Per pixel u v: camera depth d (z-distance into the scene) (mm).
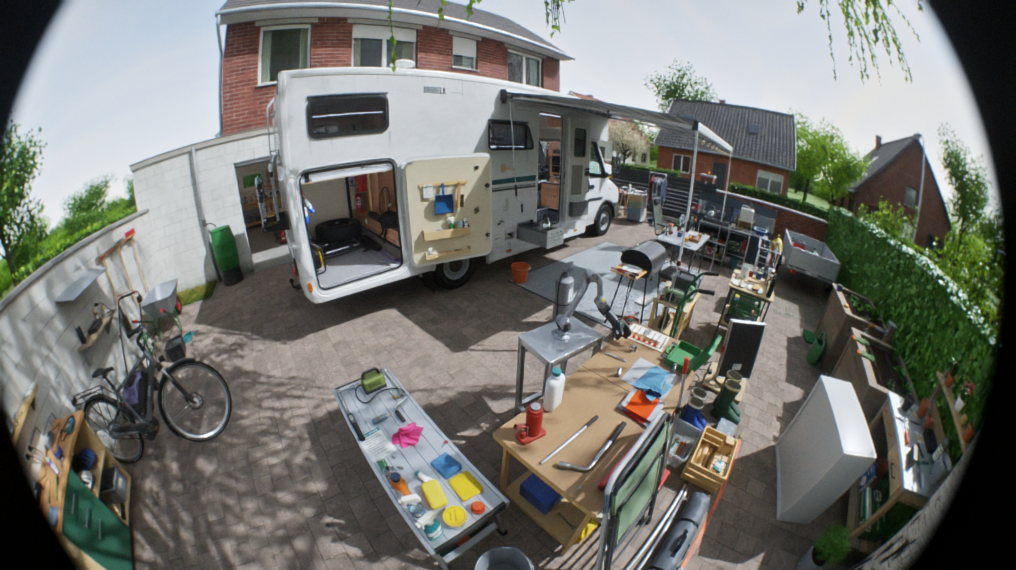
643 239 6596
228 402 1845
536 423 1200
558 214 5207
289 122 2170
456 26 5885
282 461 1651
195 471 1276
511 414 2285
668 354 1700
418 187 3194
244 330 3150
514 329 3410
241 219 4583
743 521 1105
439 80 3011
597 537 1300
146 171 2852
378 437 1498
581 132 4949
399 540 1292
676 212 8668
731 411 1903
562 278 3176
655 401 1359
